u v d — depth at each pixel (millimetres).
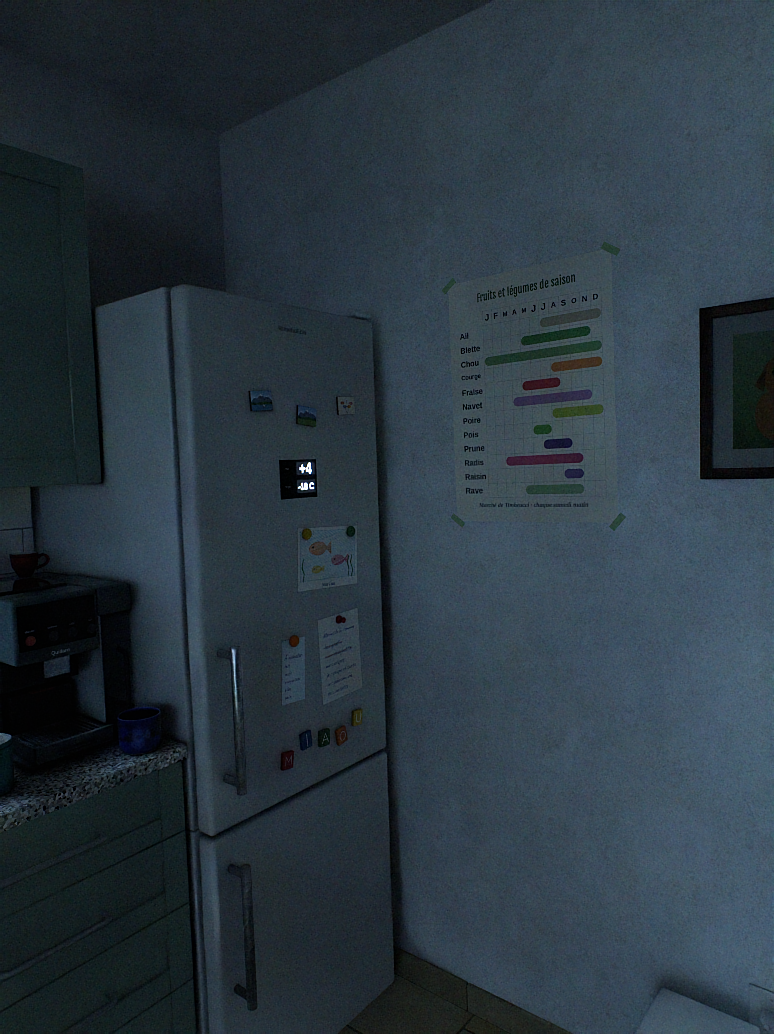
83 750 1492
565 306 1653
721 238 1441
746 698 1475
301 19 1756
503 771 1849
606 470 1621
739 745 1490
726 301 1444
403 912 2096
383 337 1987
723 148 1427
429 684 1976
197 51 1875
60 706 1582
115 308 1608
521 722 1806
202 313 1490
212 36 1812
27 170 1529
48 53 1861
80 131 1985
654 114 1503
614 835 1675
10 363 1515
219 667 1539
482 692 1871
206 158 2308
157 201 2174
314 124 2086
